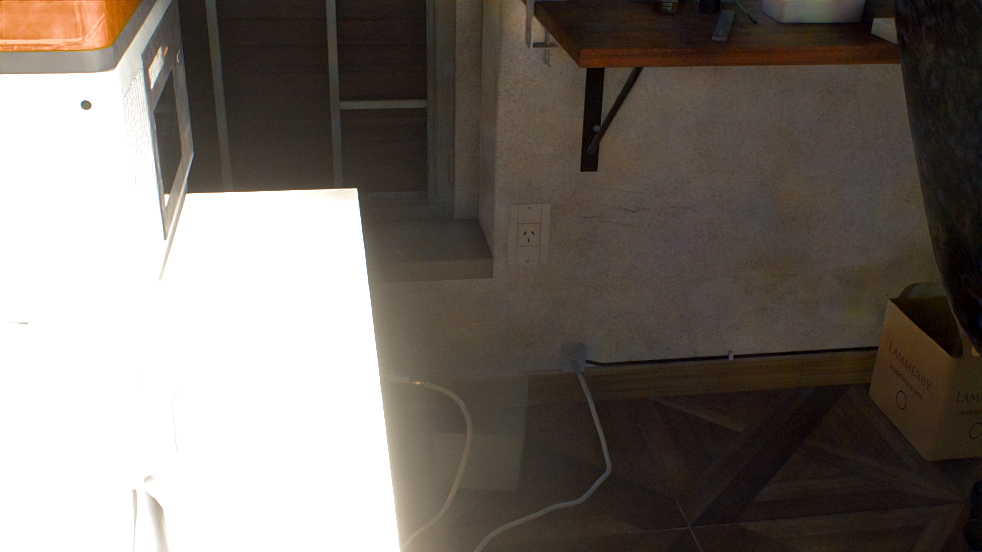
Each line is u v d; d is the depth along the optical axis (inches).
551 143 71.13
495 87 69.44
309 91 76.00
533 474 71.91
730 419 78.78
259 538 23.01
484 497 69.49
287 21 73.60
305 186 79.12
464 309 75.61
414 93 77.59
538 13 60.56
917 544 66.58
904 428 77.22
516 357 78.13
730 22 56.77
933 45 44.34
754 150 73.92
